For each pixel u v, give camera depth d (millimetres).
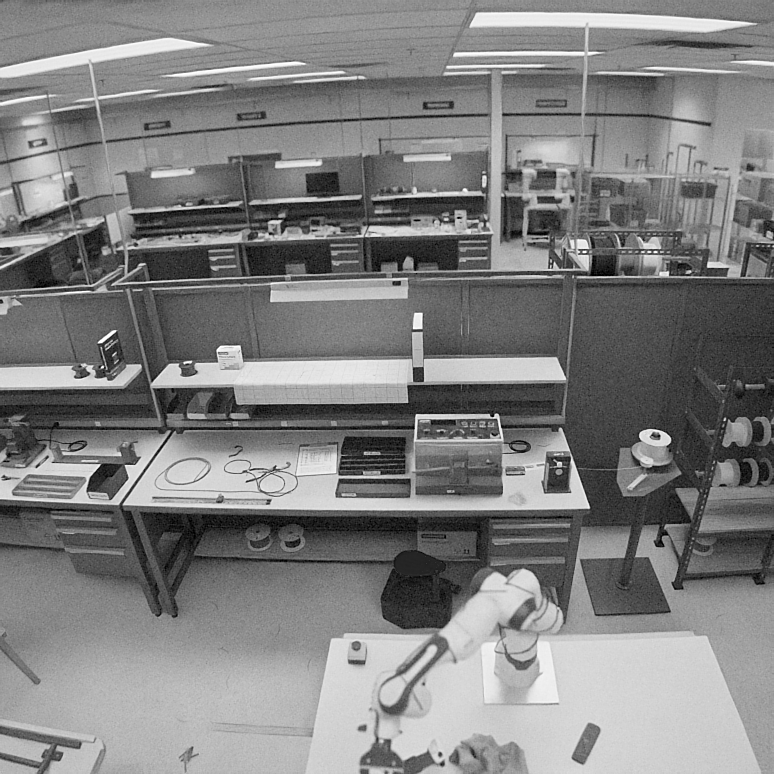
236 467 3203
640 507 3122
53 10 1290
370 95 10615
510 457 3179
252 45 3008
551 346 3252
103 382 3187
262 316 3267
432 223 8668
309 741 2653
